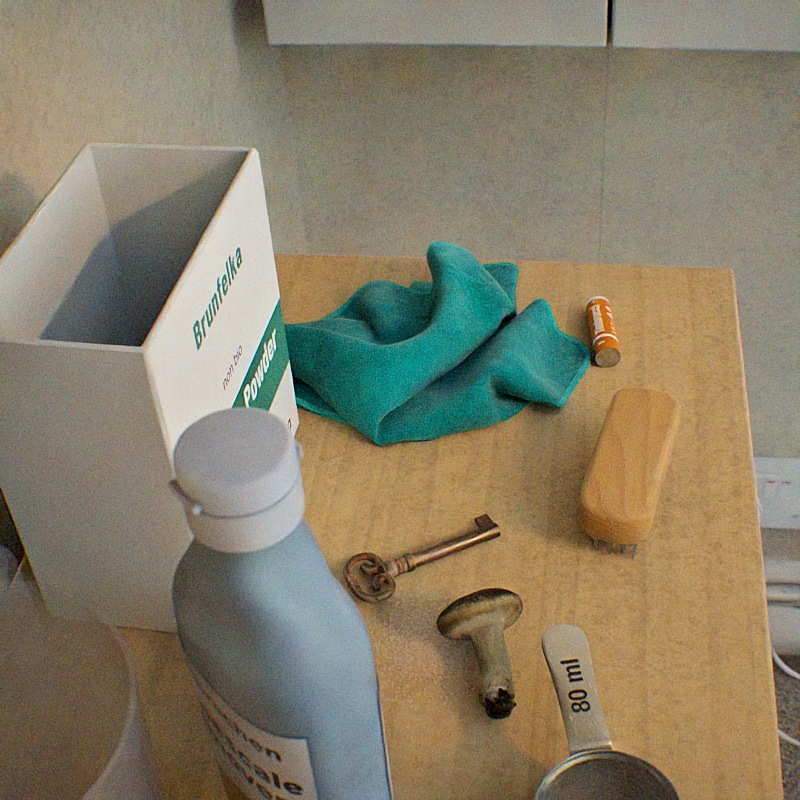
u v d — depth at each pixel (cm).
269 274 60.3
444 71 116.8
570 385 68.8
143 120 82.7
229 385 55.7
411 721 53.2
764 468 141.8
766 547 153.2
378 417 65.3
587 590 58.1
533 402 68.2
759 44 95.4
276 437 33.7
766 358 134.0
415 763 51.6
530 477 63.9
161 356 47.4
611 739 51.9
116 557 54.5
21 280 52.8
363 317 74.1
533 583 58.6
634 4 94.7
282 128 120.2
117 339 63.4
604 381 69.2
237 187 54.5
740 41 95.5
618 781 48.3
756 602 56.9
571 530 61.0
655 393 63.1
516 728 52.6
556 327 72.2
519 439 66.1
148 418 48.3
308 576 35.4
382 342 70.8
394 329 70.8
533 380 66.5
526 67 115.4
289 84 119.9
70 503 52.6
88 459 50.5
